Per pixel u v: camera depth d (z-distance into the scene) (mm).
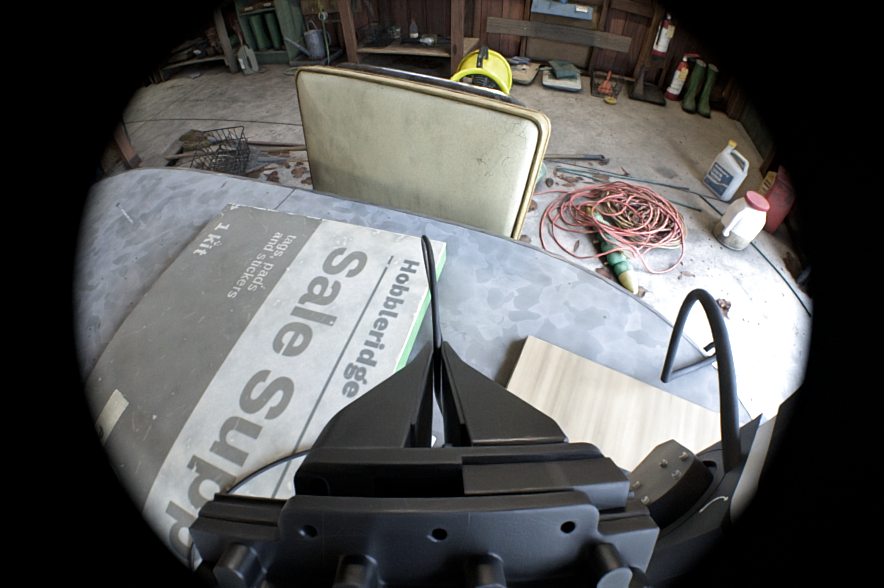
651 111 2209
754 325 1136
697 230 1449
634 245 1390
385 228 369
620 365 267
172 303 276
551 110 2164
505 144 341
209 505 51
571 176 1692
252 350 248
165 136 2205
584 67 2605
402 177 440
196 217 394
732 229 1311
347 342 251
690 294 160
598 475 54
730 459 88
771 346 1078
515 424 70
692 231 1444
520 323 293
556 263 334
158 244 368
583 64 2583
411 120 383
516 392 247
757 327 1130
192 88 2838
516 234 427
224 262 304
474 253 344
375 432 67
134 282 332
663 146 1904
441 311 302
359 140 442
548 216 1505
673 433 223
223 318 266
